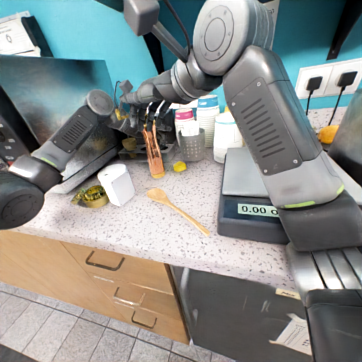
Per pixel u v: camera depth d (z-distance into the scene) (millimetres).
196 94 238
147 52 695
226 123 512
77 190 557
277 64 172
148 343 904
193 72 211
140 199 473
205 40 181
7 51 807
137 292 571
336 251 172
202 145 601
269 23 180
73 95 526
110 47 722
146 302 607
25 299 1186
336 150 400
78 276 653
